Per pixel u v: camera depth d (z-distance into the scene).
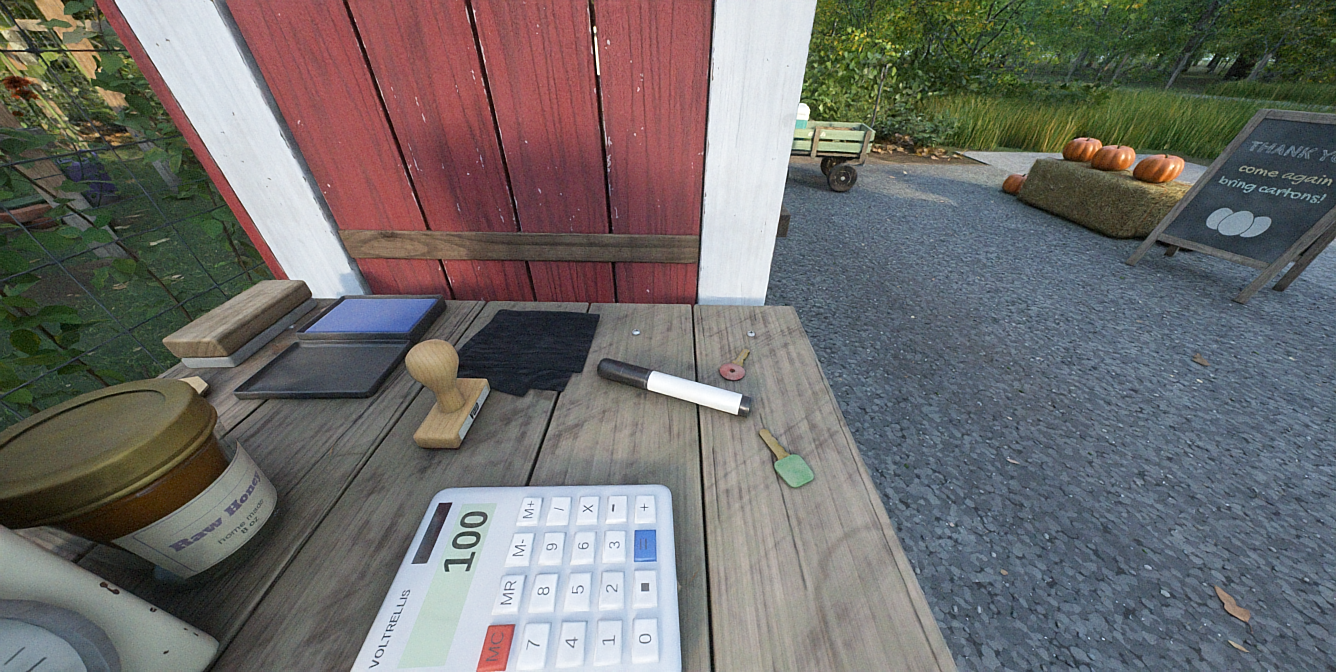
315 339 0.378
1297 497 1.130
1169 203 2.565
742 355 0.376
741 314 0.440
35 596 0.130
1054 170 3.077
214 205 1.370
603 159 0.429
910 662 0.190
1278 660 0.822
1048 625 0.868
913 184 3.786
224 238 1.406
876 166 4.391
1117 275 2.269
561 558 0.210
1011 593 0.918
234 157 0.419
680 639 0.196
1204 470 1.200
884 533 0.241
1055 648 0.833
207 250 2.375
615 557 0.212
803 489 0.265
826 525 0.245
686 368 0.364
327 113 0.400
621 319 0.429
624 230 0.470
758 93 0.380
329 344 0.378
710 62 0.383
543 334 0.396
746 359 0.376
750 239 0.467
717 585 0.216
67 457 0.165
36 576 0.130
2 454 0.165
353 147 0.418
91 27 3.761
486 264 0.497
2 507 0.149
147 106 1.271
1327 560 0.989
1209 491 1.142
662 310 0.444
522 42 0.364
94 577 0.144
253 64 0.377
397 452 0.284
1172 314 1.931
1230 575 0.957
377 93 0.391
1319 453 1.258
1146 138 5.588
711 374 0.357
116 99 2.859
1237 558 0.990
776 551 0.231
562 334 0.397
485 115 0.400
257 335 0.374
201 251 2.362
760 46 0.359
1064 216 3.025
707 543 0.237
